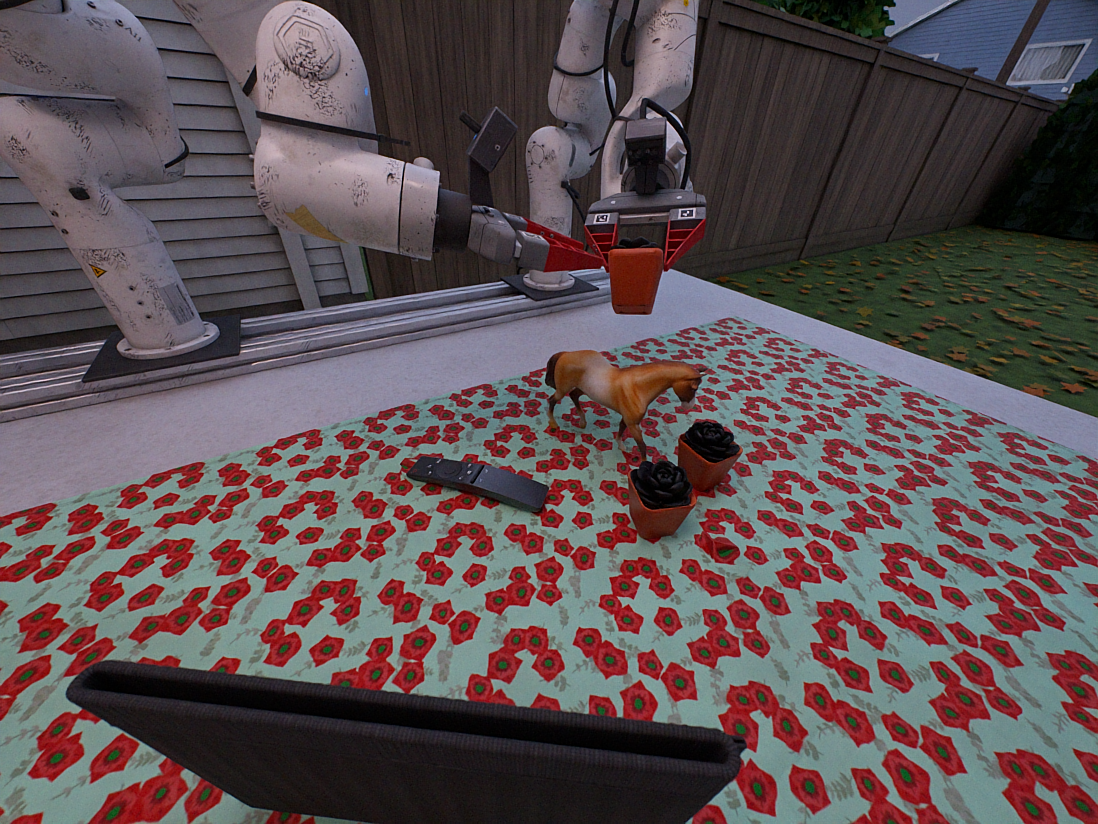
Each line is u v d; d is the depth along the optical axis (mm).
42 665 299
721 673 312
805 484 490
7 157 452
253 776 183
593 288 946
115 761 256
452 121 2001
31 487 441
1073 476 521
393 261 2176
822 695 302
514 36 1965
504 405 607
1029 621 356
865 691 305
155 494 438
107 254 523
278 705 156
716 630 339
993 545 424
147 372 584
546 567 383
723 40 2610
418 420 567
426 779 162
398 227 330
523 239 325
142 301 563
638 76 564
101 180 500
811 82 3245
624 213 483
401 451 512
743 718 288
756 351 798
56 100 466
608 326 877
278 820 237
